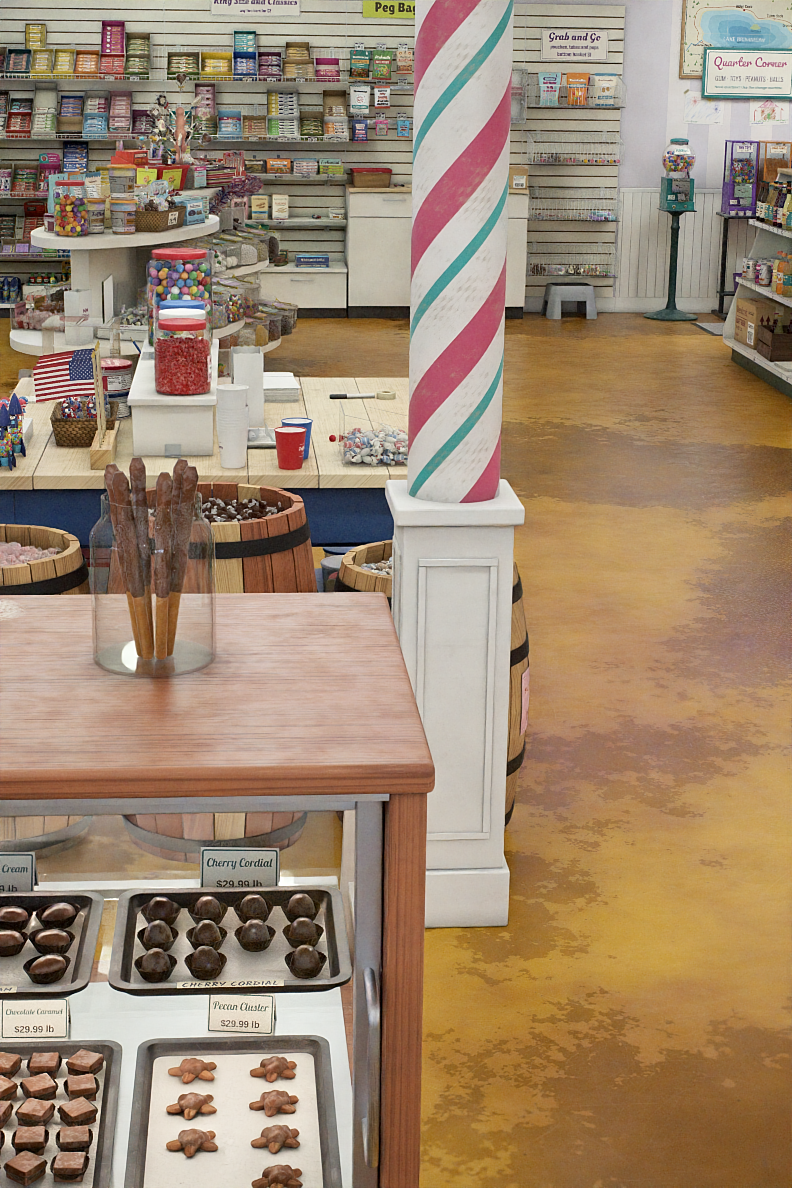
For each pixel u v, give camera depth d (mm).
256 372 5163
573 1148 3257
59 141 12921
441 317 3743
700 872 4362
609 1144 3271
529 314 13404
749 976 3874
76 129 12654
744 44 13128
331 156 13099
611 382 10731
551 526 7488
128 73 12473
